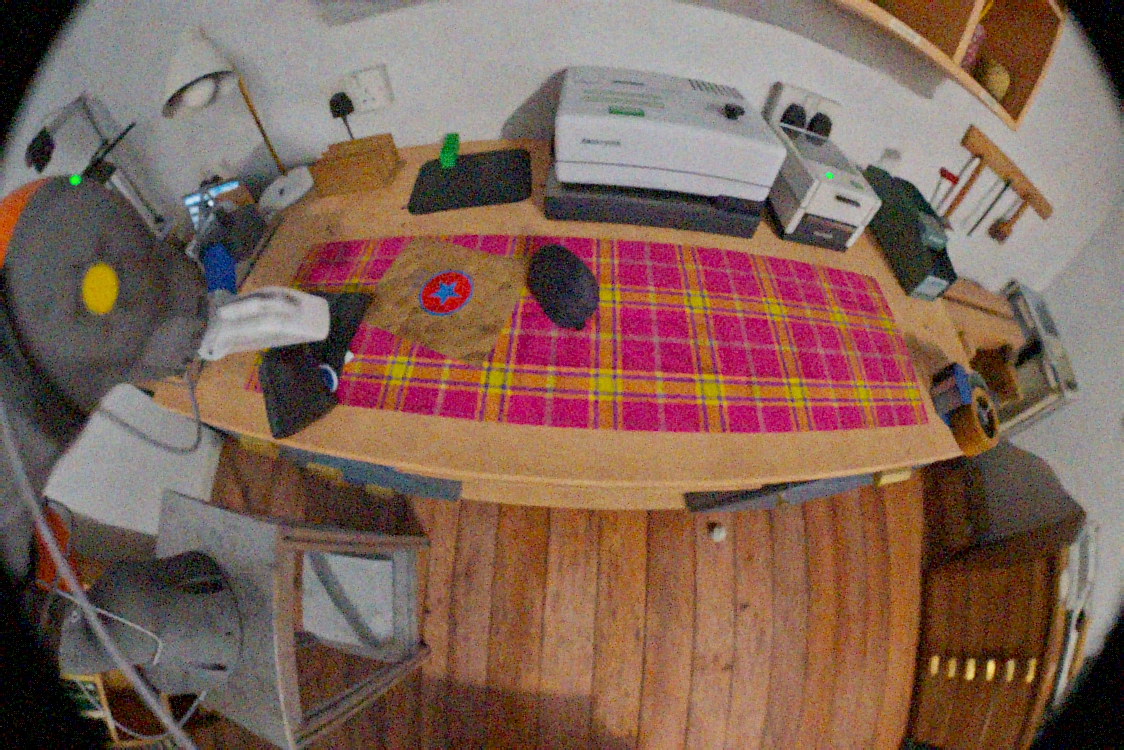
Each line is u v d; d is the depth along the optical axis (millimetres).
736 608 958
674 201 462
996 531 784
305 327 236
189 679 170
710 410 367
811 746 610
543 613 971
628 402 371
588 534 1098
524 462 339
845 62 390
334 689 738
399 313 419
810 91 467
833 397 375
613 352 400
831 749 574
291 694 286
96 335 58
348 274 453
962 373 330
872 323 435
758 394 377
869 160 558
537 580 1019
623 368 390
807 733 650
